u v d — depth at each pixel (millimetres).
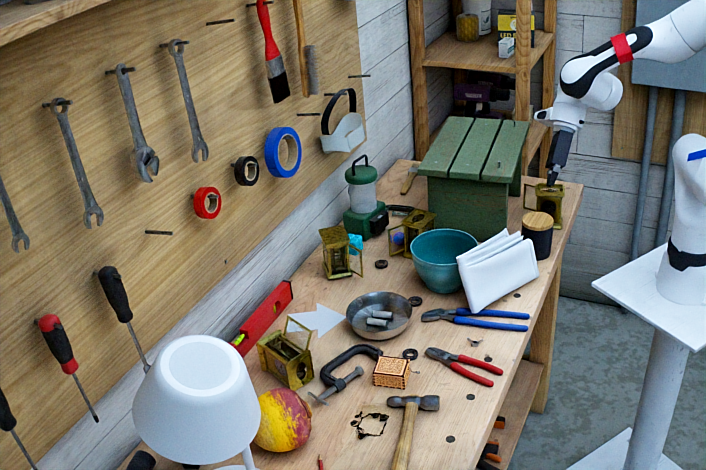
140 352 1194
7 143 933
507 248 1665
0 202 939
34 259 1015
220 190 1432
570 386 2614
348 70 1863
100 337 1175
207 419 956
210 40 1313
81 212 1090
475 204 1807
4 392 992
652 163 2600
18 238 928
